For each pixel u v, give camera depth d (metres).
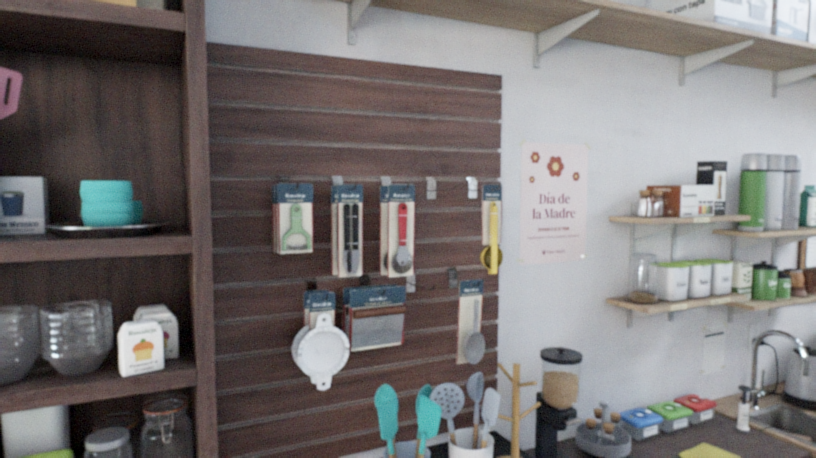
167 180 1.288
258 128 1.362
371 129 1.497
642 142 1.992
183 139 1.265
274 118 1.378
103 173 1.228
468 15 1.554
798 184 2.157
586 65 1.846
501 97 1.679
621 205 1.969
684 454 1.802
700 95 2.113
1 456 1.183
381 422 1.237
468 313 1.559
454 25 1.608
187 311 1.330
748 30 1.747
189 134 1.011
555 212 1.832
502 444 1.687
